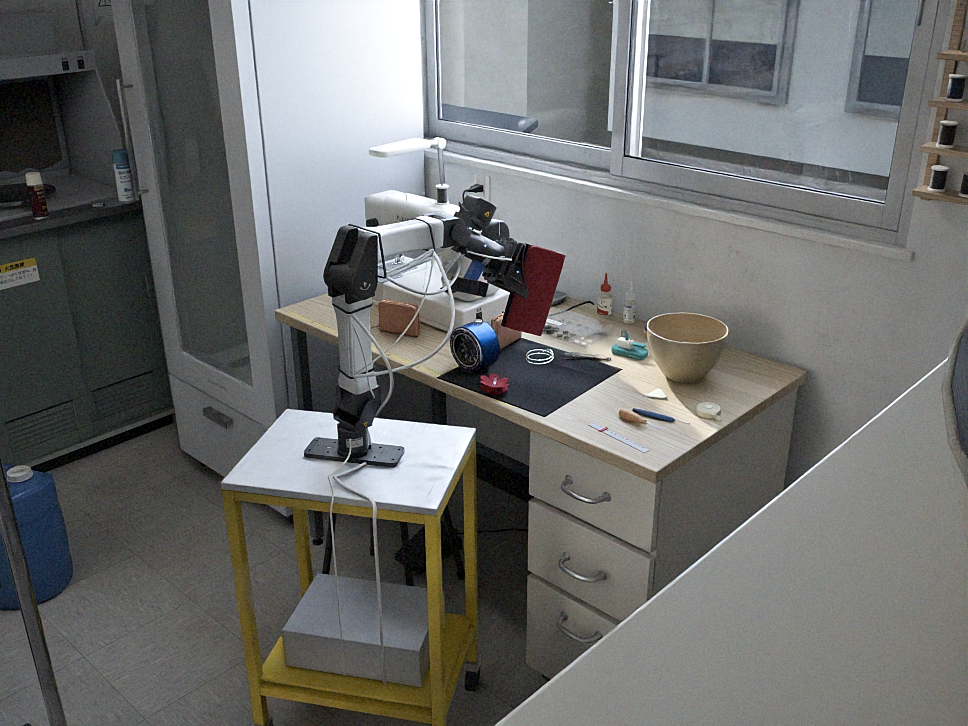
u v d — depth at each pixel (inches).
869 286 83.58
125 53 108.94
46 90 132.63
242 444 118.52
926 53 75.41
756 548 10.18
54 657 97.98
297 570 110.90
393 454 77.62
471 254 80.11
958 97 72.20
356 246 71.16
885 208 81.36
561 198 104.49
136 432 139.50
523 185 107.73
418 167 115.75
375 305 104.11
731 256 92.13
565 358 91.06
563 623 86.92
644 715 8.05
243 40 94.20
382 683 82.39
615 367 89.36
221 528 118.64
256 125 97.97
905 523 10.59
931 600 9.39
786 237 87.57
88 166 134.77
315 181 105.24
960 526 10.53
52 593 105.94
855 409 88.08
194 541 116.18
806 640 8.88
